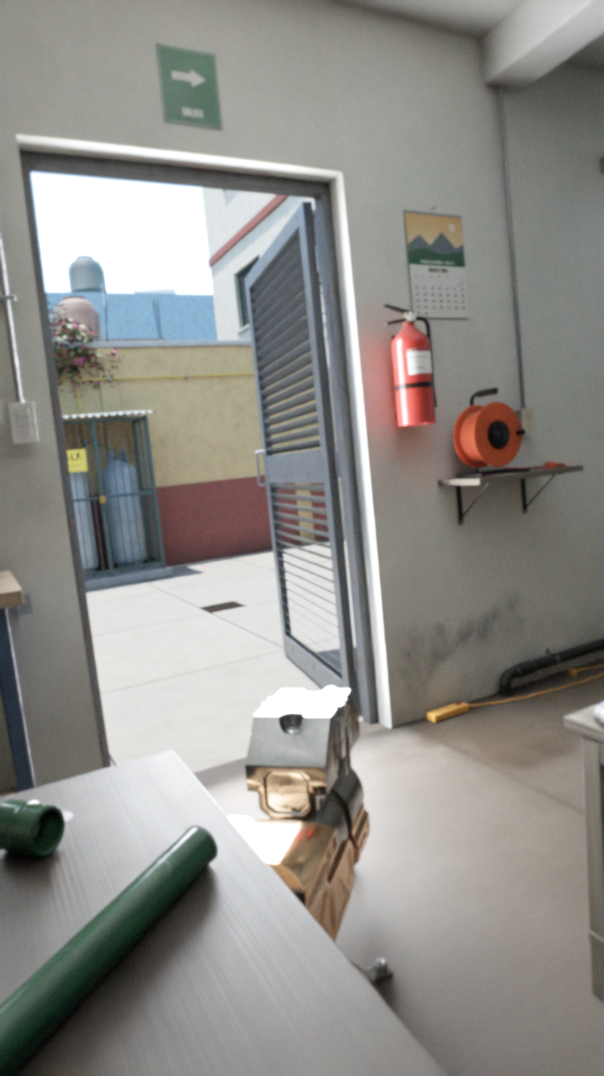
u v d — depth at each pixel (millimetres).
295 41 2269
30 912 310
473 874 1665
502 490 2812
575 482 3014
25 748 1579
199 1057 223
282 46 2248
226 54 2159
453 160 2605
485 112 2666
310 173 2364
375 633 2622
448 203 2604
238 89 2185
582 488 3038
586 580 3084
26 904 316
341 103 2364
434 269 2578
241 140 2200
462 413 2595
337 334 2510
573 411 2984
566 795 1989
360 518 2602
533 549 2915
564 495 2986
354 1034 226
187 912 300
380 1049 219
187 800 405
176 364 7757
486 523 2781
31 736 1999
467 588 2753
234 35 2168
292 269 2824
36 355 1948
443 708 2683
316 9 2298
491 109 2679
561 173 2877
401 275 2521
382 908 1574
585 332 2994
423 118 2529
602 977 1231
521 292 2804
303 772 1312
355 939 1479
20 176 1900
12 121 1881
